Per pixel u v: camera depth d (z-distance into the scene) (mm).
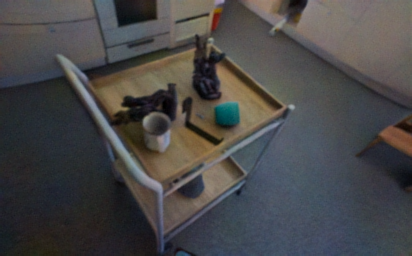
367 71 2264
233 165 1317
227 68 995
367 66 2249
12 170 1387
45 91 1763
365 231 1457
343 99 2203
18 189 1328
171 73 924
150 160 678
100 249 1197
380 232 1470
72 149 1508
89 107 575
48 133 1555
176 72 932
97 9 1642
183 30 2242
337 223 1457
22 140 1503
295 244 1344
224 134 775
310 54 2605
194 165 679
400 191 1668
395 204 1602
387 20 2052
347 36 2272
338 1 2229
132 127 740
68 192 1344
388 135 1621
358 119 2061
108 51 1901
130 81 864
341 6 2225
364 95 2278
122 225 1276
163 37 2136
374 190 1642
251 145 1728
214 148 699
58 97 1746
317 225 1430
